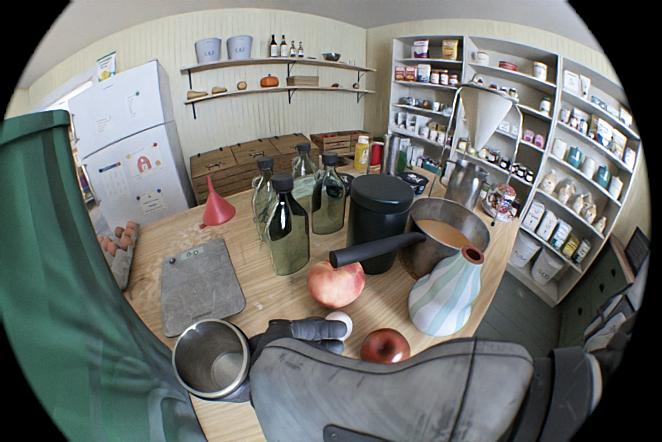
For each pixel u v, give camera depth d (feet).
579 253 2.053
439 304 0.695
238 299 0.998
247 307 1.021
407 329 0.892
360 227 1.058
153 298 0.978
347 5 4.232
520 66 2.499
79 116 1.630
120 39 2.131
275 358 0.234
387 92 7.586
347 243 1.246
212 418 0.493
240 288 1.063
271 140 7.055
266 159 1.180
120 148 2.731
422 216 1.422
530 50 1.652
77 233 0.218
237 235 1.554
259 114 6.750
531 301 3.319
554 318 2.543
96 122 2.032
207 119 5.759
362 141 2.506
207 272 1.144
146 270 1.168
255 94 6.222
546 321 2.613
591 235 1.893
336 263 0.735
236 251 1.399
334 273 0.924
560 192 2.470
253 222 1.704
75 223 0.213
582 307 1.478
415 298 0.815
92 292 0.232
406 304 1.022
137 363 0.301
